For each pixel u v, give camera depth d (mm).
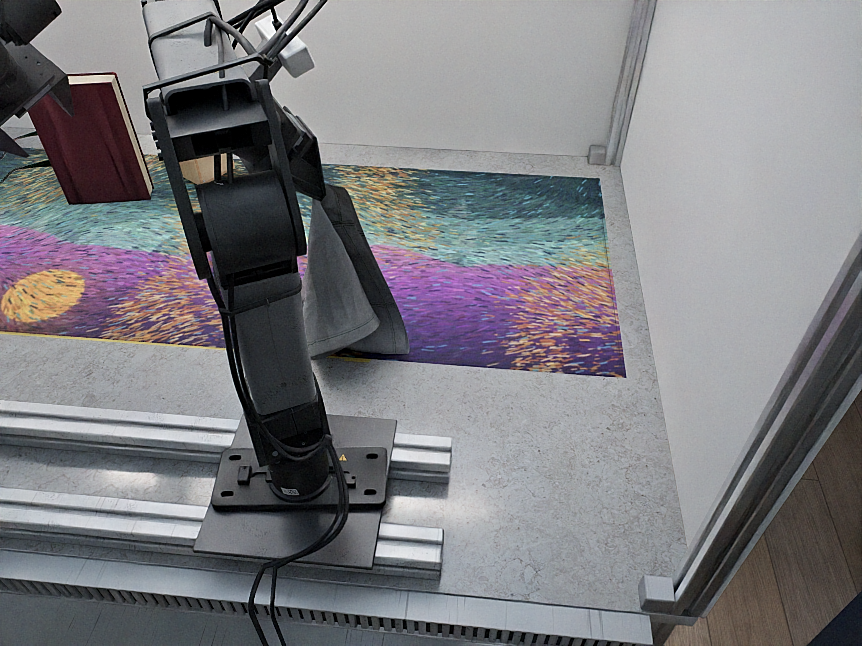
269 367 614
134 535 737
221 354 974
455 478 828
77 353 977
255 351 592
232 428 832
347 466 775
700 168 813
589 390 925
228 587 736
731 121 718
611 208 1223
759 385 600
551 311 1033
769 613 1574
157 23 546
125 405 910
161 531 736
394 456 803
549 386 930
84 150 1163
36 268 1109
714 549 611
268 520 738
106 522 744
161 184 1280
